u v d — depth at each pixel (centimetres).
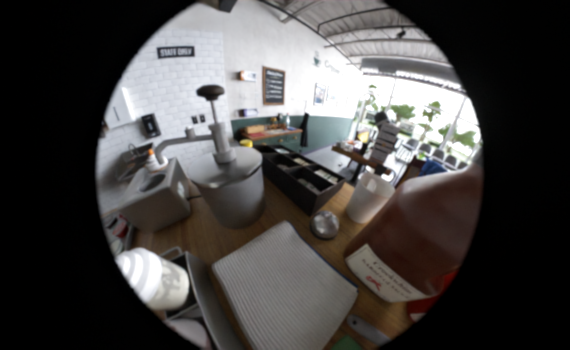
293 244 22.9
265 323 10.8
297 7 90.4
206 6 49.6
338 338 9.2
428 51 88.0
